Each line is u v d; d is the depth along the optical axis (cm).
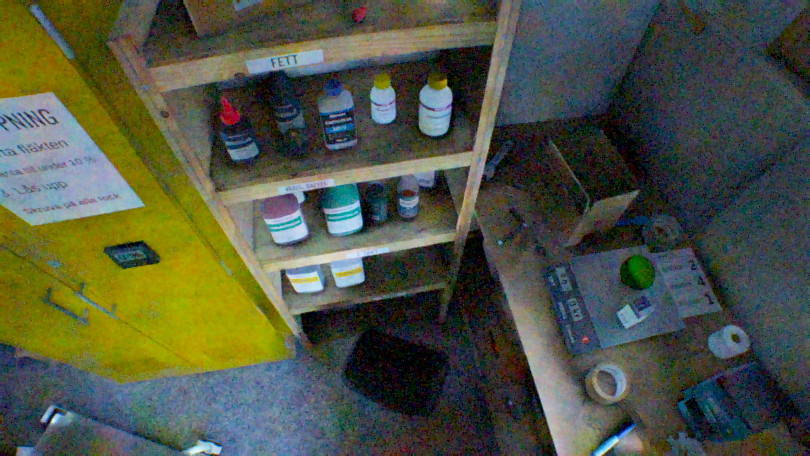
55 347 129.8
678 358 100.4
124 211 81.2
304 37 66.2
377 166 95.8
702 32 102.4
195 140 87.9
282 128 97.1
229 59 65.1
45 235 81.7
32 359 183.9
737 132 98.0
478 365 168.4
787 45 63.3
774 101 87.3
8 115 57.3
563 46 123.4
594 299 105.0
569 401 95.6
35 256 86.9
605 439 90.5
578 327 102.4
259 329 147.8
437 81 88.3
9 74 52.4
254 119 104.1
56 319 113.5
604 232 118.1
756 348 101.8
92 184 72.8
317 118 103.9
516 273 114.2
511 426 150.9
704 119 107.7
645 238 119.1
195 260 102.1
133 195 77.9
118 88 65.0
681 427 91.3
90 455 86.9
